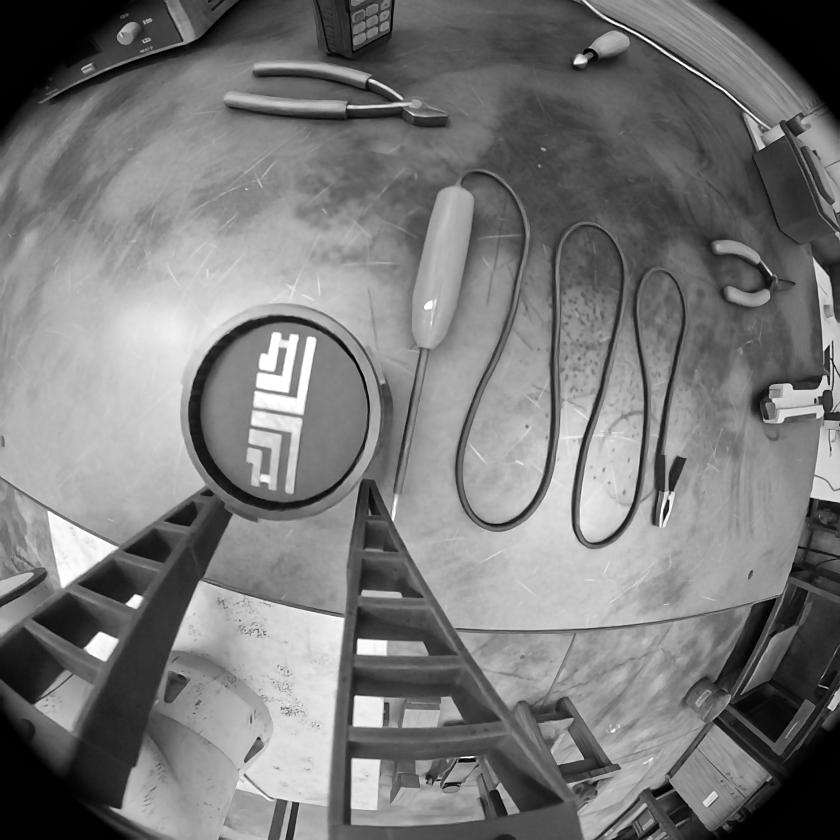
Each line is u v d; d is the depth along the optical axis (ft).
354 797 0.826
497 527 0.629
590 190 0.635
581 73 0.625
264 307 0.268
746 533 0.723
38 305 0.510
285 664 0.785
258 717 0.720
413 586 0.261
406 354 0.612
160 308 0.560
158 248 0.551
